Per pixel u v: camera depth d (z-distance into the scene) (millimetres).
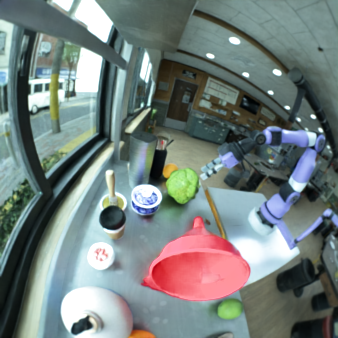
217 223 451
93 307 74
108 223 222
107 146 788
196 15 751
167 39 232
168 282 211
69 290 120
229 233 380
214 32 1128
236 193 612
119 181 477
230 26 795
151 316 138
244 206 531
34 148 206
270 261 283
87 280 165
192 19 913
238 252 166
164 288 192
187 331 109
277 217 355
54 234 242
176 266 252
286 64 975
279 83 1784
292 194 303
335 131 1289
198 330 111
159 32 195
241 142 308
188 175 413
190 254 288
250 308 504
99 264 185
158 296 185
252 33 760
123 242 282
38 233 198
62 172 409
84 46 108
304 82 821
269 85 2240
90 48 126
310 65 539
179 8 90
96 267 182
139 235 315
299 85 925
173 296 185
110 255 212
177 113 4567
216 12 615
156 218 382
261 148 5343
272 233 404
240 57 1647
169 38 224
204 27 1063
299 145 240
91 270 189
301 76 774
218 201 521
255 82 2589
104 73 538
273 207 368
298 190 290
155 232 337
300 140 227
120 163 583
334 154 1931
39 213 234
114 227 222
